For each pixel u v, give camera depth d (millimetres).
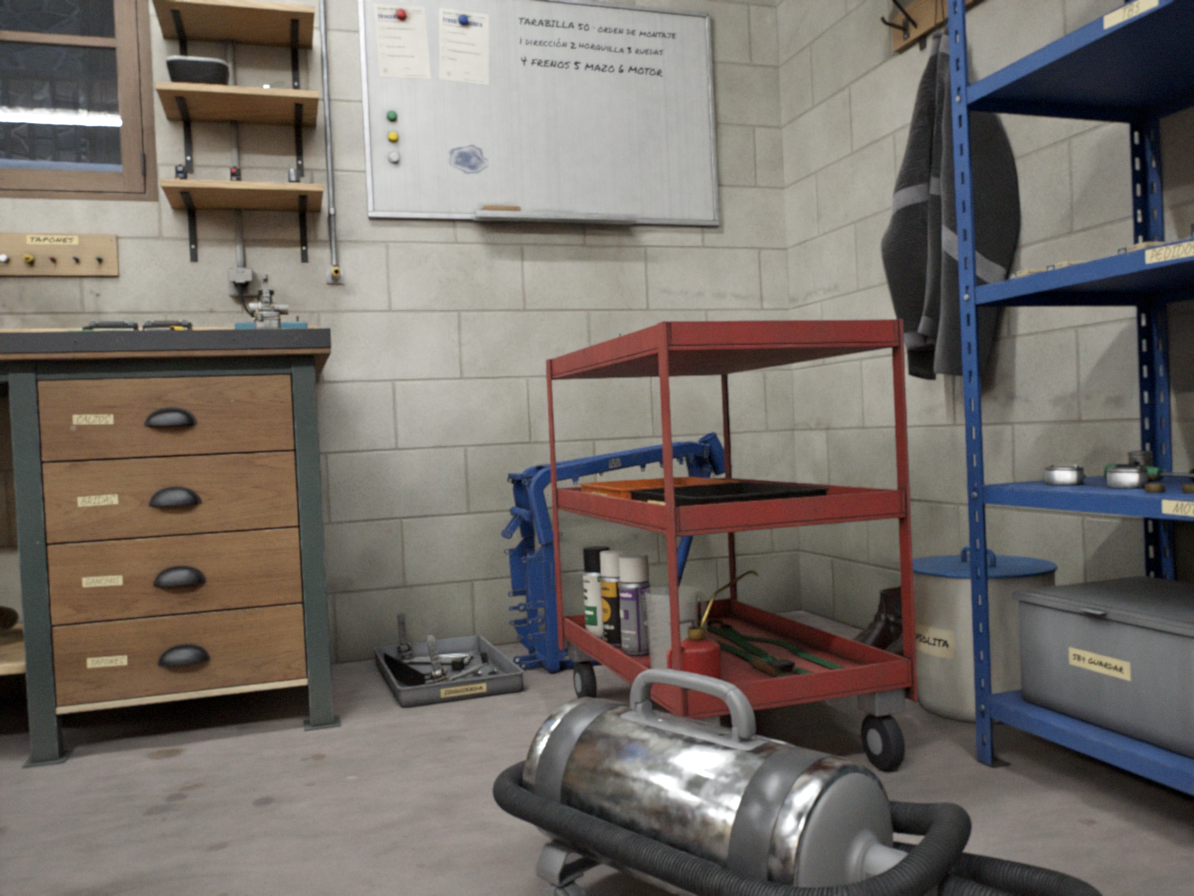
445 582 2801
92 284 2507
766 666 1768
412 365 2768
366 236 2725
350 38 2708
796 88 3033
